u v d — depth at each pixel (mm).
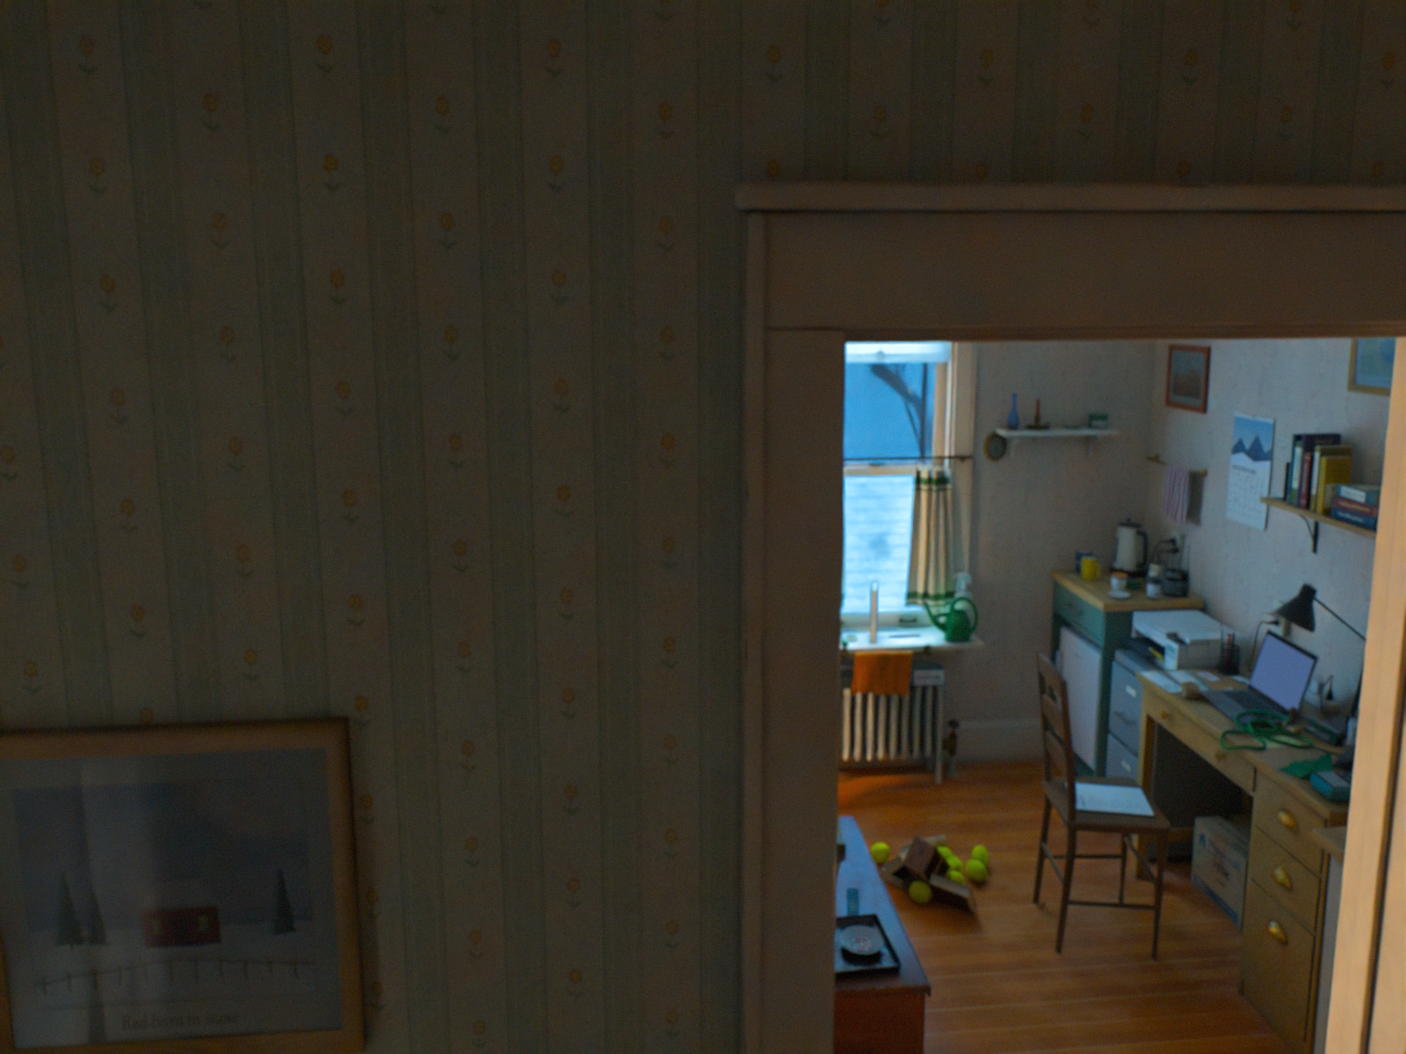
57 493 1157
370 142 1131
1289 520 4229
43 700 1190
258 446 1169
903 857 4269
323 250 1144
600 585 1230
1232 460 4600
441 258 1157
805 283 1179
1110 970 3802
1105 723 4875
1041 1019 3548
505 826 1265
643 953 1307
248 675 1208
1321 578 4041
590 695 1249
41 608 1175
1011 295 1203
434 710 1234
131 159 1112
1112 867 4484
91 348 1137
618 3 1133
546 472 1204
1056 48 1184
